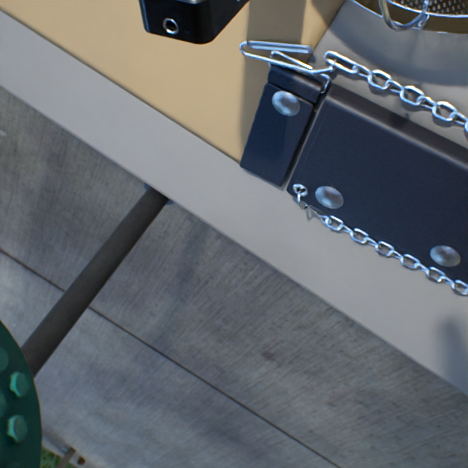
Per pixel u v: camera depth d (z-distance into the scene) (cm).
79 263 221.8
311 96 29.1
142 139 37.3
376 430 217.5
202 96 32.8
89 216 197.0
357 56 27.4
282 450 264.1
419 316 38.2
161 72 32.9
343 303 40.5
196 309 210.3
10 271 250.9
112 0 30.8
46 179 192.3
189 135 35.4
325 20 26.8
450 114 27.1
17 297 266.6
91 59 34.4
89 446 383.6
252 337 207.9
